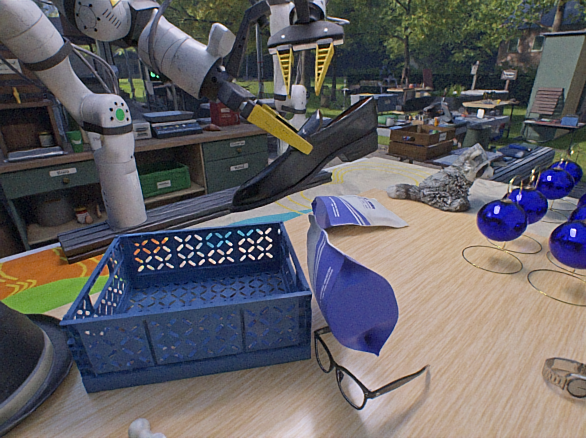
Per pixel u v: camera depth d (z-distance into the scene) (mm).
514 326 568
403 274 720
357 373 484
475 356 509
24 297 660
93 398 449
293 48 627
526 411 424
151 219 900
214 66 483
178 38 464
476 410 427
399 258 782
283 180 501
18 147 2044
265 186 496
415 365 496
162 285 675
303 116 1147
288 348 490
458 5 25269
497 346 527
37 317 582
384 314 393
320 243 470
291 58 612
